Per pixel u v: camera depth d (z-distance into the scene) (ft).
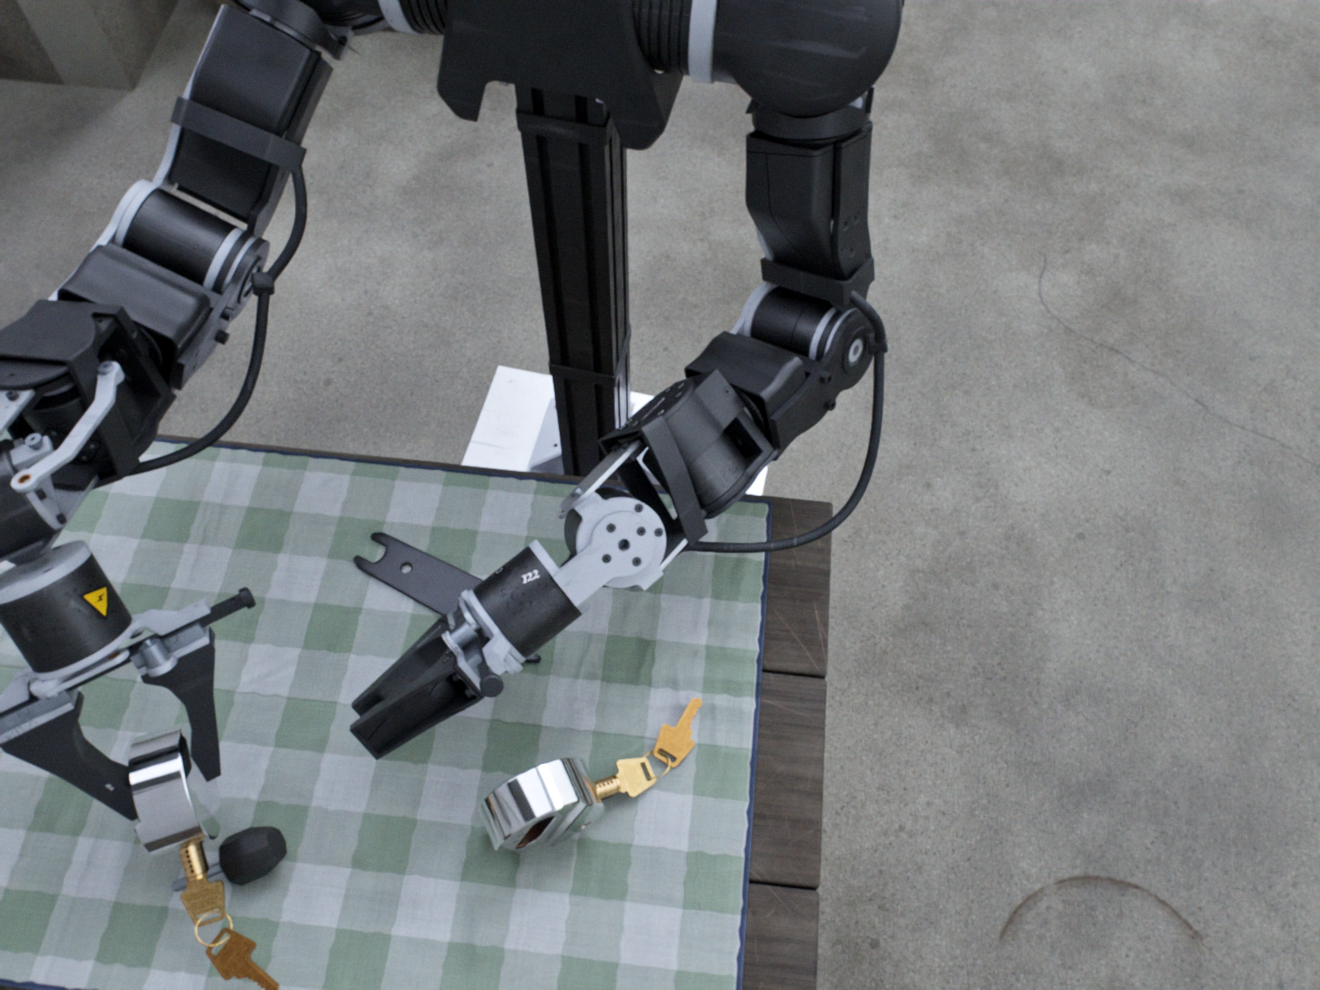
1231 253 6.852
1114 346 6.481
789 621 2.551
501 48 2.110
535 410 4.354
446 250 6.785
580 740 2.402
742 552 2.411
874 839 5.057
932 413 6.230
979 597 5.667
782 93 2.049
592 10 1.986
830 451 6.096
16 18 7.014
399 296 6.601
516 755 2.384
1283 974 4.793
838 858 5.013
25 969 2.161
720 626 2.539
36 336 1.920
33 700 1.934
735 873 2.269
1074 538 5.844
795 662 2.502
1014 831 5.083
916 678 5.446
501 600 2.121
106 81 7.402
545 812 2.087
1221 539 5.852
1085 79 7.628
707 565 2.616
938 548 5.805
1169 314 6.606
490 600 2.126
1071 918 4.897
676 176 7.121
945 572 5.736
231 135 2.142
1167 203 7.056
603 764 2.378
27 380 1.843
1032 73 7.652
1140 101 7.525
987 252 6.831
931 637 5.554
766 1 1.948
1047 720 5.347
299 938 2.196
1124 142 7.326
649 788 2.353
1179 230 6.942
